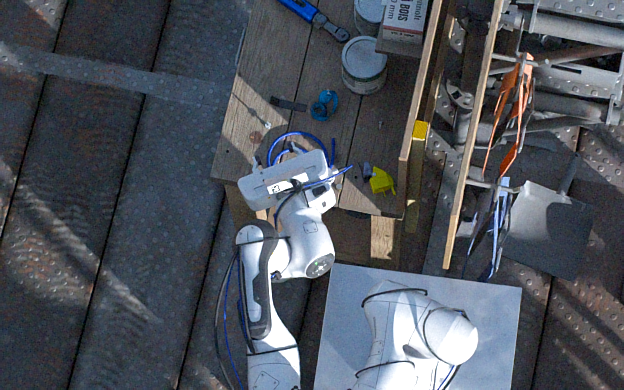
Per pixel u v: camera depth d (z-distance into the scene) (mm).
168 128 5204
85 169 5173
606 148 5150
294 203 3837
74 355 5012
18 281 5078
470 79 4604
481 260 5060
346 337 4129
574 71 4685
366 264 4902
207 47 5276
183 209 5129
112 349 5012
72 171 5172
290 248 3826
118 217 5127
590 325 4996
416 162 3985
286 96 4316
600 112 4666
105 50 5282
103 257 5095
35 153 5192
